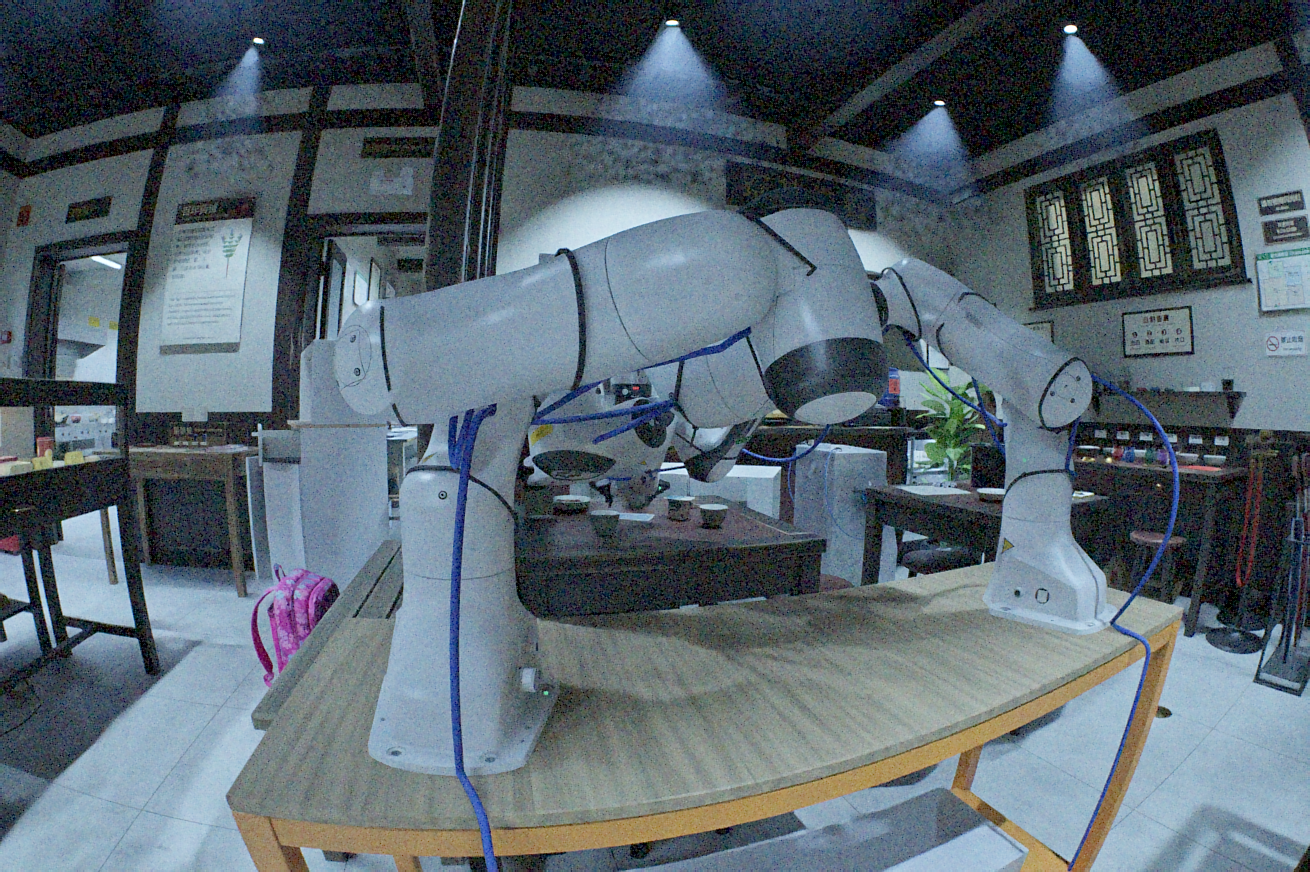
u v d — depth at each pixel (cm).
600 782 37.5
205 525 255.3
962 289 72.6
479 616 45.5
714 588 106.2
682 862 72.4
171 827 70.9
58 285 226.9
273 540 211.2
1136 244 242.9
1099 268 272.2
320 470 204.7
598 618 74.0
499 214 302.2
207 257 247.1
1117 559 242.2
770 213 43.1
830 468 217.0
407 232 302.1
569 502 134.2
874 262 378.0
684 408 58.0
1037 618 63.4
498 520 48.3
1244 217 169.0
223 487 259.1
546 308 39.9
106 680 116.5
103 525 195.1
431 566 45.3
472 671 41.2
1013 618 66.1
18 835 38.5
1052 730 129.9
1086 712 134.6
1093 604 59.7
